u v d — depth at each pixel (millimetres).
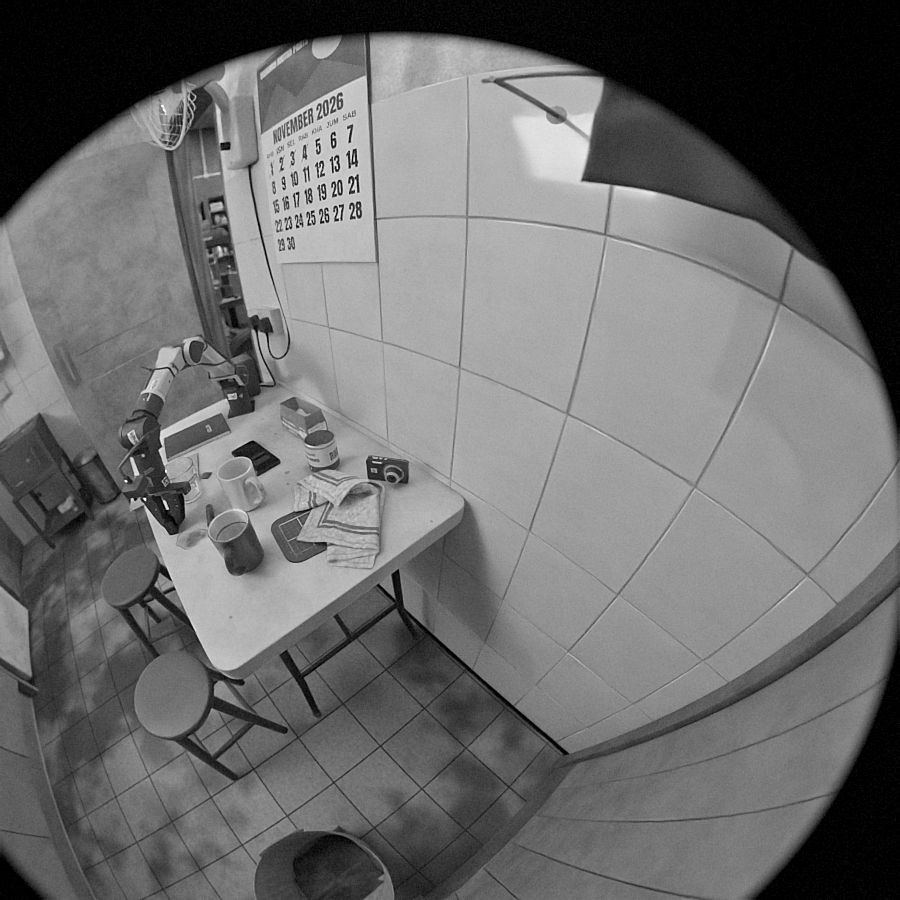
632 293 283
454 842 823
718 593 376
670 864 200
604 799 486
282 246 673
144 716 691
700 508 354
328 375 880
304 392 1046
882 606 120
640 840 288
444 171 325
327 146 389
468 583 917
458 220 372
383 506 724
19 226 502
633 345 321
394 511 713
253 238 746
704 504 347
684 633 454
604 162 138
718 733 322
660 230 210
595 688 713
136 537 1702
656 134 90
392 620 1364
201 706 724
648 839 275
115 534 1726
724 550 346
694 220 175
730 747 273
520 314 410
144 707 707
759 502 280
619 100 86
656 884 189
